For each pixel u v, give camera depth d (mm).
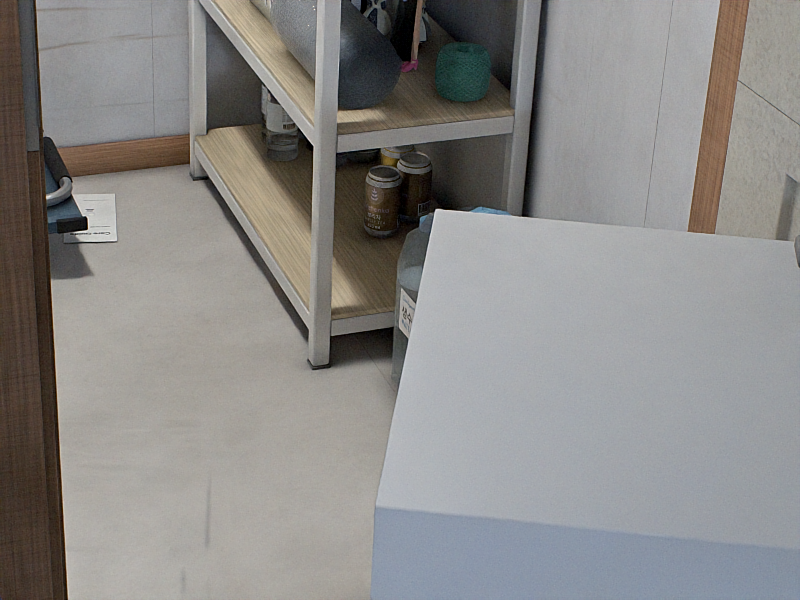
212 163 3527
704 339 1495
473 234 1642
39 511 1935
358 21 3227
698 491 1302
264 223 3306
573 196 2891
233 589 2534
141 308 3212
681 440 1360
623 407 1397
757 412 1400
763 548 1250
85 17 3522
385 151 3339
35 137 1740
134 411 2919
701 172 2170
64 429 2864
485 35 3135
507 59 3061
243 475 2777
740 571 1261
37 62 1750
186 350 3094
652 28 2570
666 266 1605
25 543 1948
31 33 1688
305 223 3314
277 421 2914
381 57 3134
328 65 2790
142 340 3116
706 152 2152
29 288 1802
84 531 2634
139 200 3588
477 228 1653
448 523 1268
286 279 3145
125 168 3699
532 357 1456
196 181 3676
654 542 1257
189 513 2685
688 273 1596
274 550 2616
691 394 1418
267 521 2677
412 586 1299
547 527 1261
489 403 1392
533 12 2877
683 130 2526
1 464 1889
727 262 1618
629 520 1267
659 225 2631
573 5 2797
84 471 2766
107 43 3564
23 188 1748
